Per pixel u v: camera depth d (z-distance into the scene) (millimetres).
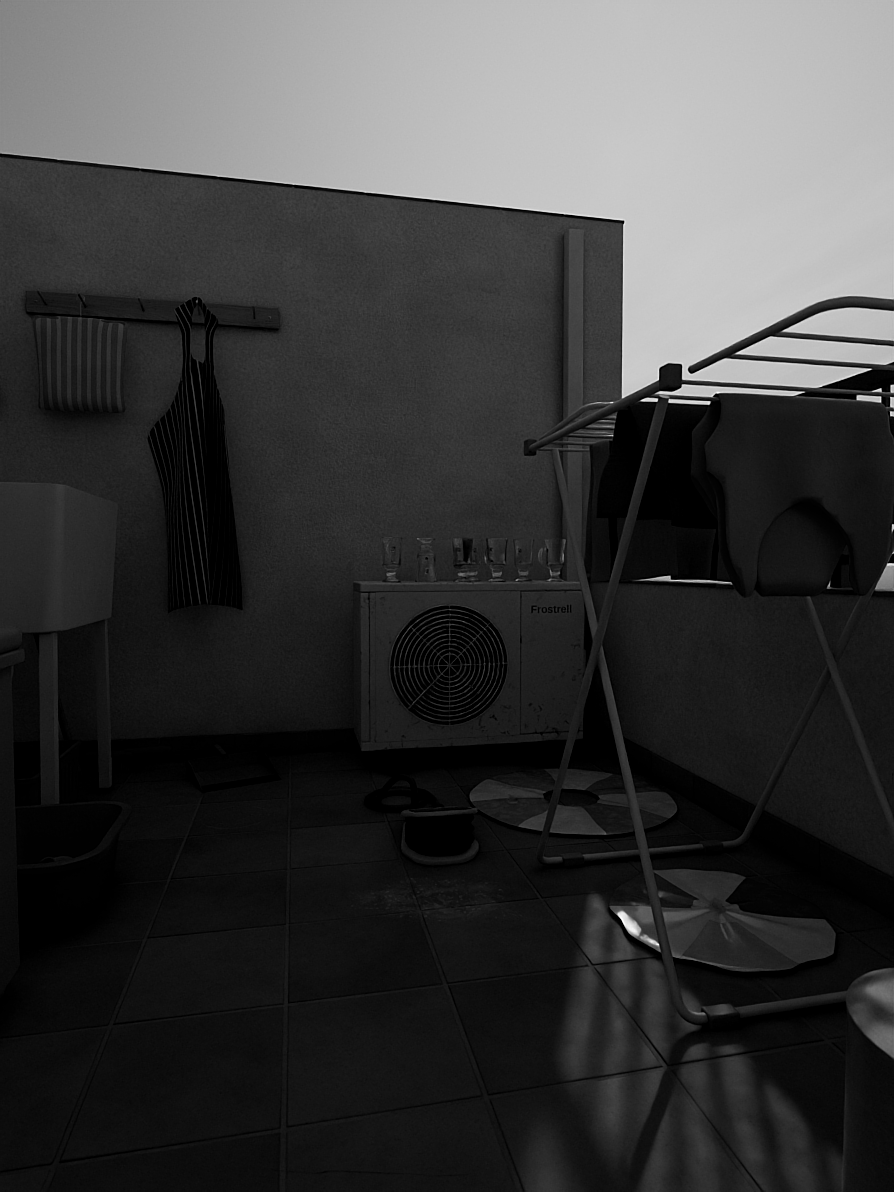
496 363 2682
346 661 2610
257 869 1595
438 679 2389
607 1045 1009
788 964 1196
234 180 2459
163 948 1264
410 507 2637
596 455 1507
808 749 1592
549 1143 837
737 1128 859
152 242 2414
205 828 1844
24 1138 841
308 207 2516
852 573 1156
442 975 1185
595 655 1281
